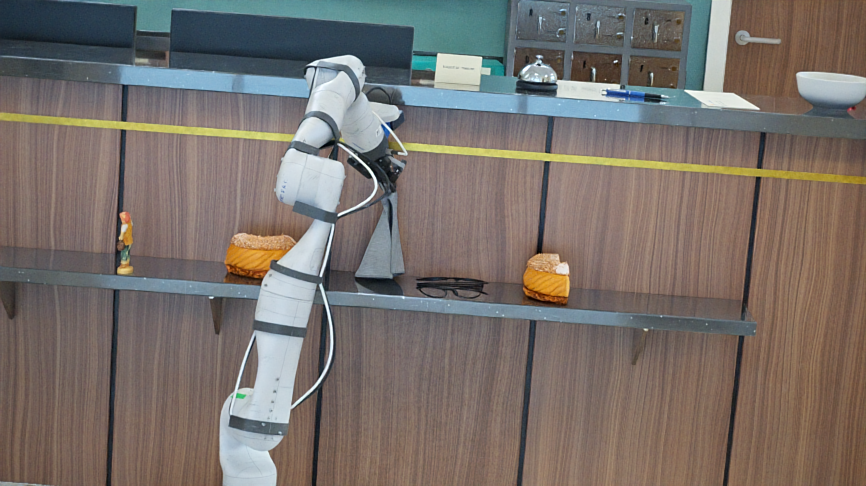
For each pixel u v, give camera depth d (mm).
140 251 3918
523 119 3860
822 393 3966
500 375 3964
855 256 3909
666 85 6462
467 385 3968
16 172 3888
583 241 3907
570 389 3968
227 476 3330
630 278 3922
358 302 3741
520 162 3877
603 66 6451
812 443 3987
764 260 3912
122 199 3910
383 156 3669
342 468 4005
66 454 4004
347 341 3952
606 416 3979
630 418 3980
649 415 3978
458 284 3863
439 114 3859
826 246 3906
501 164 3878
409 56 4169
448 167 3880
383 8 6807
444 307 3741
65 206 3901
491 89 3843
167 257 3920
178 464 4006
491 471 4004
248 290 3738
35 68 3797
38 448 4002
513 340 3949
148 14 6818
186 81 3799
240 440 3307
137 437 3996
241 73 3798
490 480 4008
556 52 6443
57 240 3915
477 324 3943
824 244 3905
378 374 3965
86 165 3884
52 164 3885
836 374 3958
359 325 3945
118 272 3747
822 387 3964
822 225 3897
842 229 3899
